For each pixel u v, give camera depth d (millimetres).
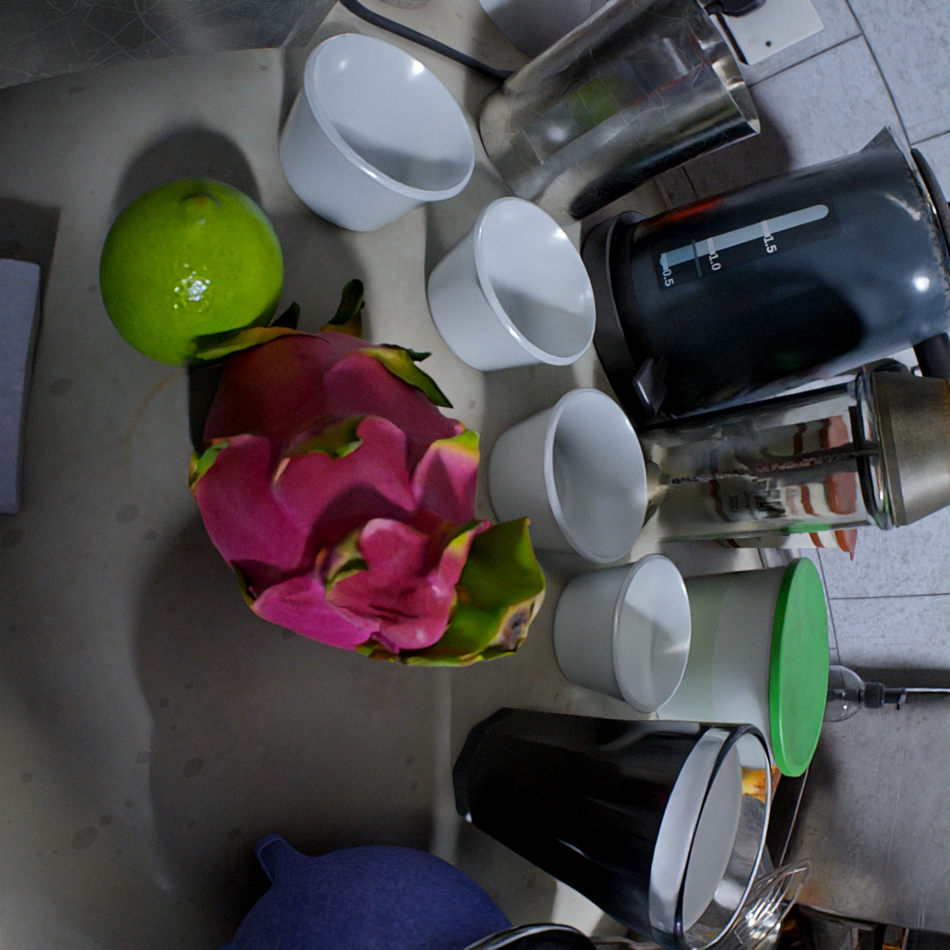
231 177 175
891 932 383
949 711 502
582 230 344
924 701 538
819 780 545
